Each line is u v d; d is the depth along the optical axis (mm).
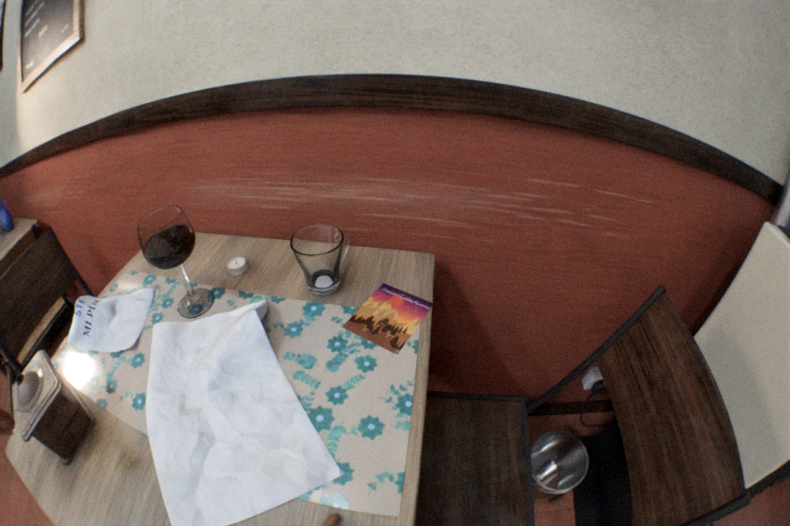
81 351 335
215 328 427
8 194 697
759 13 181
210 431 297
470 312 748
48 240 487
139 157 568
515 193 554
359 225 632
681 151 428
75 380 288
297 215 632
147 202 648
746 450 270
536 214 574
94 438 232
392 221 619
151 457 247
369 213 613
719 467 179
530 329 768
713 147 402
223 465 262
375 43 422
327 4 383
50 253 494
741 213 475
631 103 415
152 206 655
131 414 284
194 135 534
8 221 615
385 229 632
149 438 264
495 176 540
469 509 458
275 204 621
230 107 484
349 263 579
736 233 509
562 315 728
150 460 244
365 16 395
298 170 570
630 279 639
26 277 401
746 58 269
